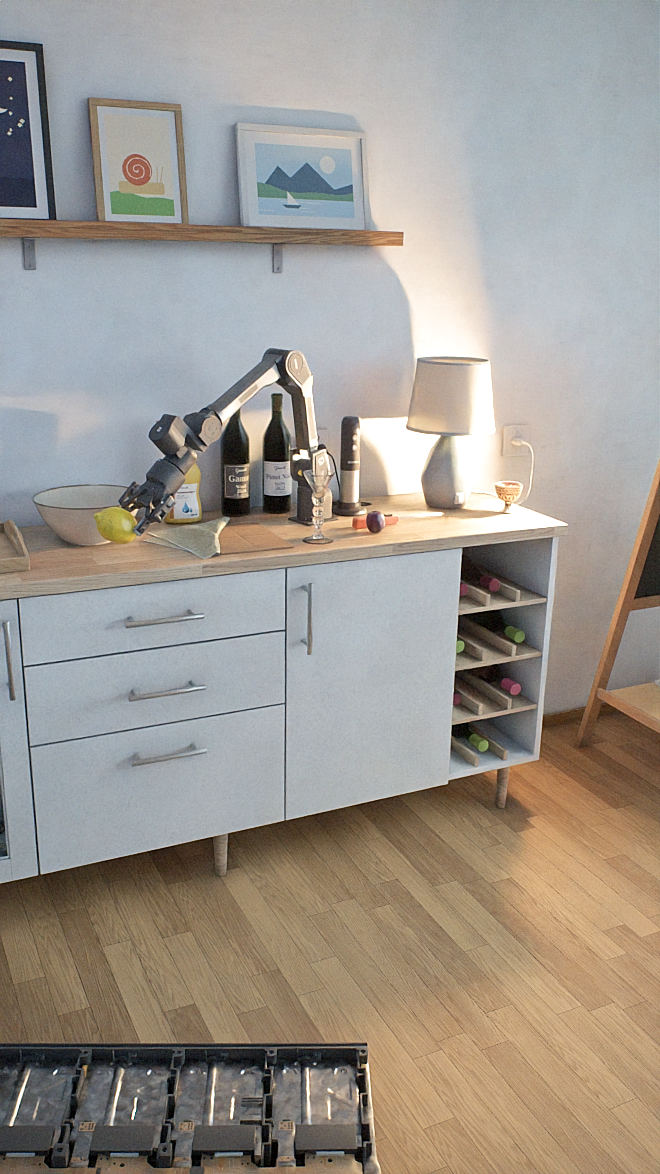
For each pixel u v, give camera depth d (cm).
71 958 219.4
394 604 243.0
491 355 288.1
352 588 236.8
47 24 217.2
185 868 253.2
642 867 257.4
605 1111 182.0
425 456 288.0
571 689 336.9
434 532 247.3
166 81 230.8
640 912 239.3
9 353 232.7
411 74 255.2
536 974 217.7
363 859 258.7
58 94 222.0
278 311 257.6
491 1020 204.0
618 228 294.6
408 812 281.3
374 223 262.0
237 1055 174.4
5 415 236.1
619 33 277.1
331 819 277.0
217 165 241.0
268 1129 159.4
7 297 229.2
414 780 260.7
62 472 245.5
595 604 331.1
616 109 283.4
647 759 314.2
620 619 298.0
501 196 275.5
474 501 280.2
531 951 225.0
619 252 297.1
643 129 289.0
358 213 254.7
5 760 212.0
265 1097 164.8
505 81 266.6
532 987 213.7
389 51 251.1
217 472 262.6
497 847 265.2
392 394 278.0
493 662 264.2
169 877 249.3
